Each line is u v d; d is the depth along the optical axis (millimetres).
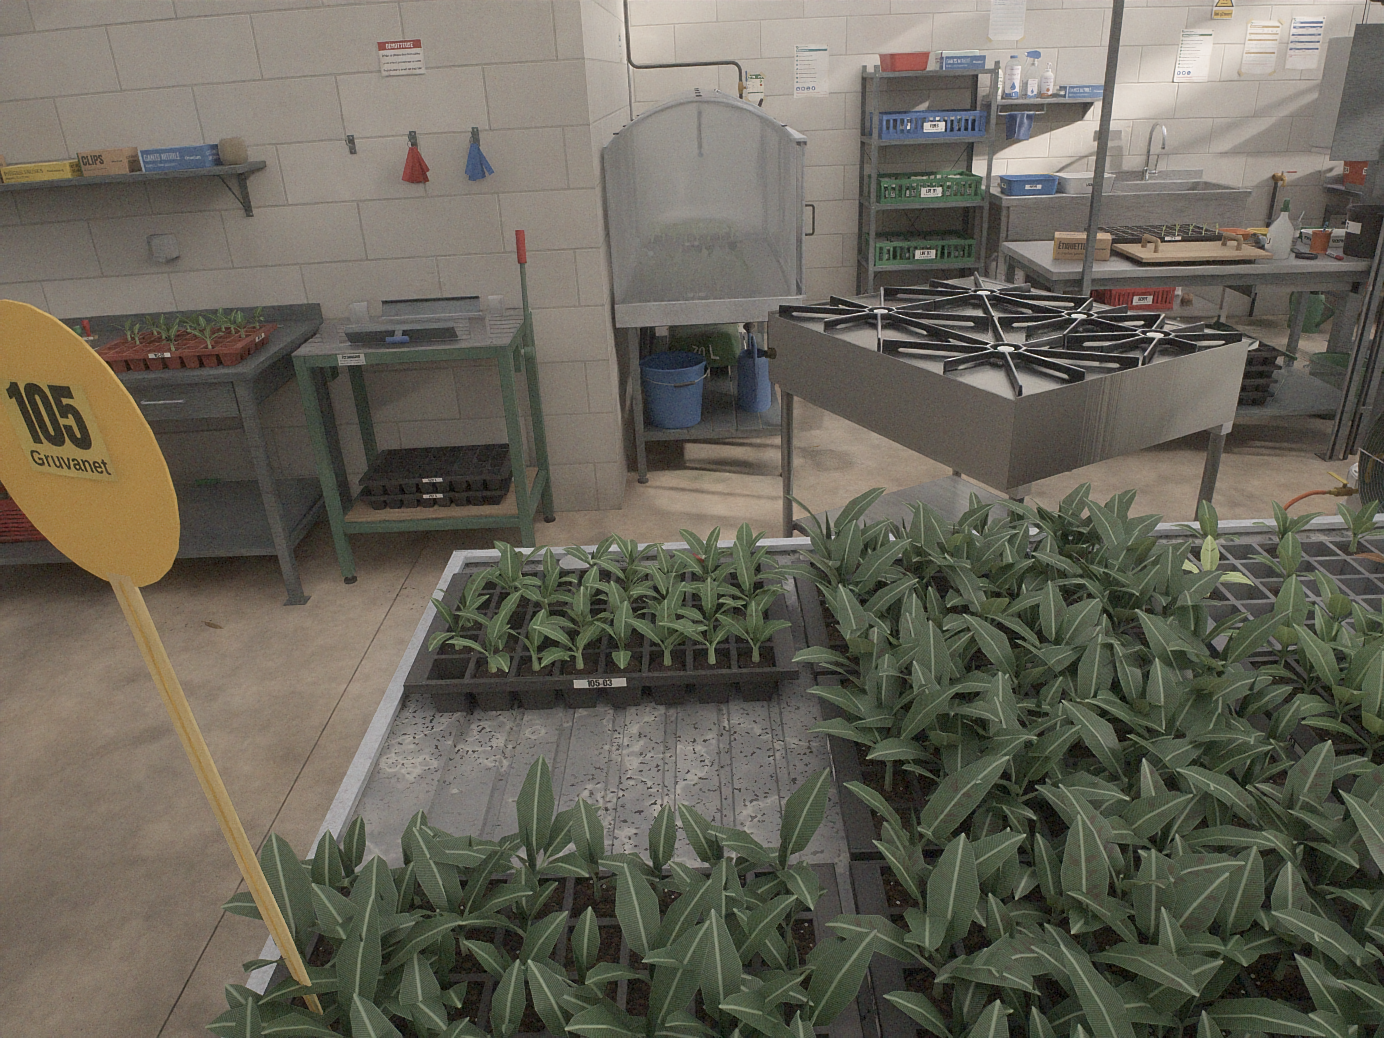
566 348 3560
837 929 804
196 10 3055
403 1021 800
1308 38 5453
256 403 3075
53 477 521
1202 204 5294
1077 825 795
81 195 3313
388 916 819
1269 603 1335
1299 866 822
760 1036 700
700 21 5456
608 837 1076
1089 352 2333
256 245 3393
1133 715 1013
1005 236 5400
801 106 5656
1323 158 5751
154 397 2947
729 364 4674
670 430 3990
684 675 1246
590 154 3258
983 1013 698
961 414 2281
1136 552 1298
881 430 2581
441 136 3232
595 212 3343
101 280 3447
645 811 1102
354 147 3245
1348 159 3461
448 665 1309
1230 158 5760
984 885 848
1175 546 1299
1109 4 5395
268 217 3350
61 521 540
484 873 847
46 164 3100
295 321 3469
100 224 3358
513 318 3284
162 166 3103
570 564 1578
